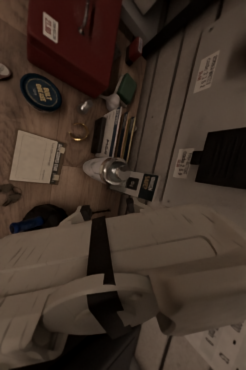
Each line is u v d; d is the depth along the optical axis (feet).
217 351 0.894
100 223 0.332
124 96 1.382
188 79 1.209
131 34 1.983
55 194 1.251
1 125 0.903
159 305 0.166
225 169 0.655
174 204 1.173
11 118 0.928
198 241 0.258
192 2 1.054
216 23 0.995
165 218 0.327
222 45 0.954
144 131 1.624
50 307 0.167
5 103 0.891
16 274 0.243
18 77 0.904
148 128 1.573
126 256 0.248
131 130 1.216
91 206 1.562
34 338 0.176
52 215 0.909
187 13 1.128
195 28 1.188
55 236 0.318
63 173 1.256
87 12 0.779
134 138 1.768
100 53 0.967
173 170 1.203
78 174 1.359
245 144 0.601
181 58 1.281
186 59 1.238
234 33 0.901
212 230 0.270
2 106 0.885
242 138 0.611
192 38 1.205
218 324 0.203
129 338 0.914
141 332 1.454
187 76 1.219
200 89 1.057
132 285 0.171
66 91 1.115
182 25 1.221
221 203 0.896
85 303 0.171
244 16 0.863
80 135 1.281
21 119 0.965
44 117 1.055
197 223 0.296
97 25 0.911
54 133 1.128
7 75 0.852
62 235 0.318
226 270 0.171
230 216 0.853
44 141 1.083
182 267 0.202
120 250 0.259
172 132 1.307
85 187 1.449
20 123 0.966
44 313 0.173
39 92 0.915
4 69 0.837
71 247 0.278
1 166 0.951
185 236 0.266
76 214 0.448
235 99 0.872
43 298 0.191
